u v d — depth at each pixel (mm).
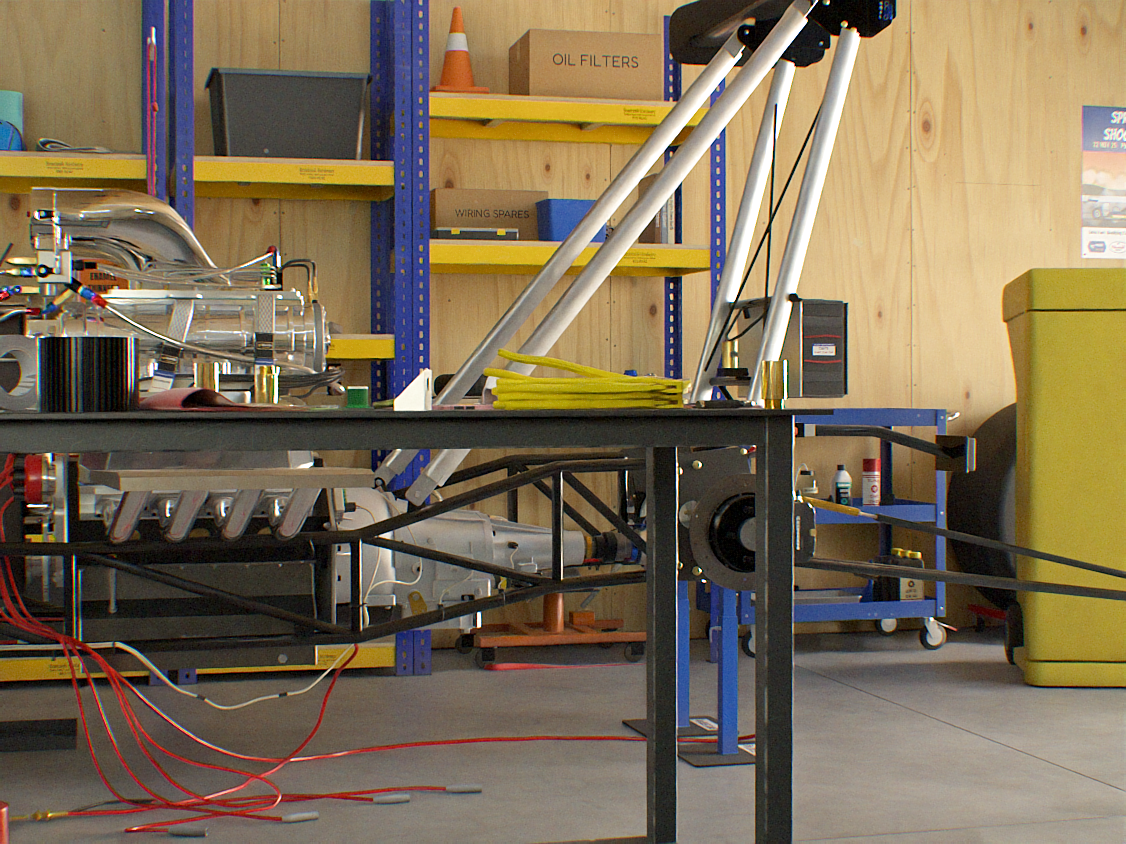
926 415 6338
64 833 3747
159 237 4257
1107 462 5534
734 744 4553
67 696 5451
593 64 6071
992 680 5722
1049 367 5557
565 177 6536
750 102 6714
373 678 5806
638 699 5400
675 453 2808
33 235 4139
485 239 5954
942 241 6921
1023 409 5802
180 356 4256
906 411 6319
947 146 6922
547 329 4332
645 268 6543
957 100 6930
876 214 6850
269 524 4106
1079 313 5546
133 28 6140
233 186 6163
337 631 4179
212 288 4343
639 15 6599
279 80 5802
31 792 4133
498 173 6473
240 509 3976
